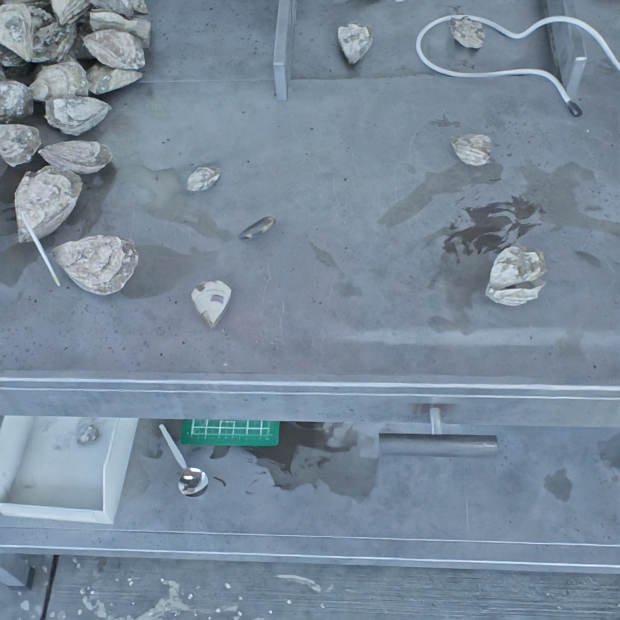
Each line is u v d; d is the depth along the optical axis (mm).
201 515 1341
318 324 777
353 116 933
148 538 1325
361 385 719
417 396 730
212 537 1319
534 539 1283
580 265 796
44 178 862
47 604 1558
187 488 1363
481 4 1056
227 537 1317
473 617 1483
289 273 814
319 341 767
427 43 1020
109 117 959
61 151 888
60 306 809
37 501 1369
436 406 748
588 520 1294
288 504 1342
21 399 782
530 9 1044
